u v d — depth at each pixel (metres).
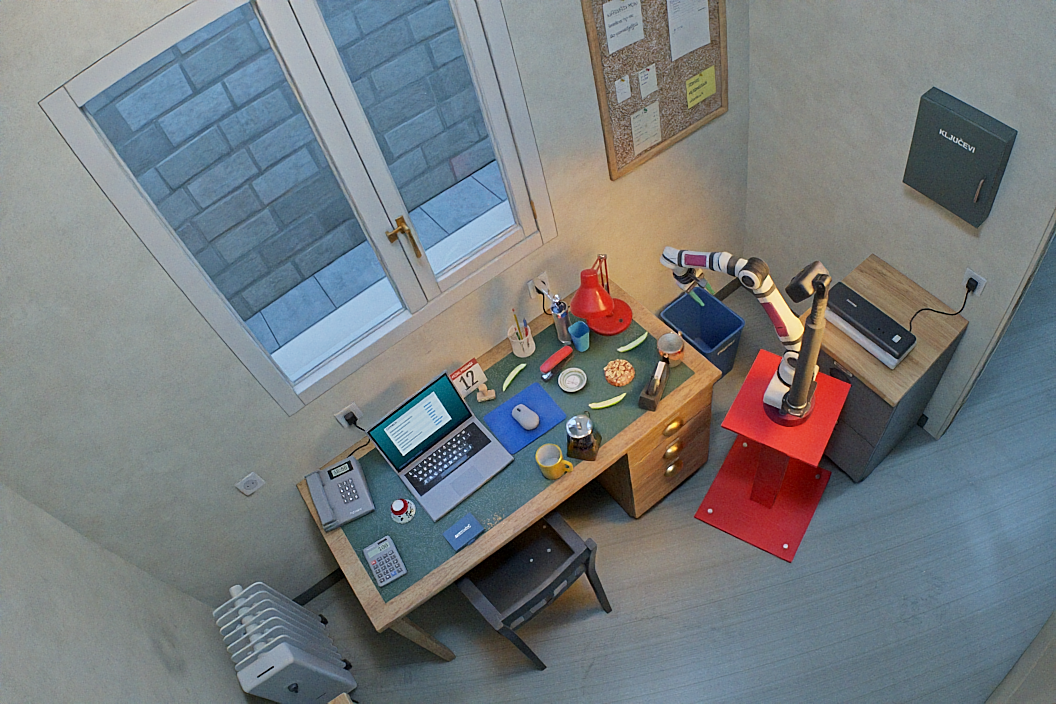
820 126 2.191
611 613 2.511
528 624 2.559
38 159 1.180
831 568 2.390
